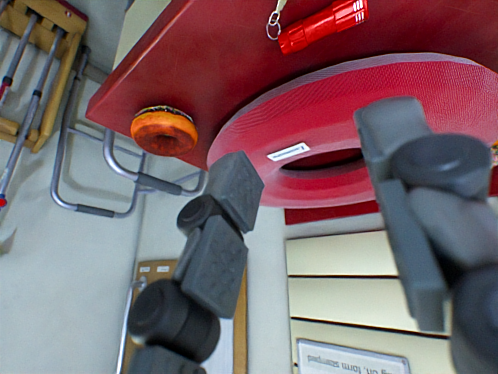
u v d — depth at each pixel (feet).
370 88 0.664
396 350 1.500
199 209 0.211
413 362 1.435
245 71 0.824
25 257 3.013
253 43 0.725
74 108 3.837
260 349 2.169
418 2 0.612
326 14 0.599
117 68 0.913
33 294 2.996
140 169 4.111
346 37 0.703
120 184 4.144
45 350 2.970
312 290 1.933
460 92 0.659
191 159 1.447
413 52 0.747
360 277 1.763
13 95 3.273
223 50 0.748
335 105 0.705
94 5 3.272
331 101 0.701
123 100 0.967
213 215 0.209
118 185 4.114
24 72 3.426
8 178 2.753
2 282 2.813
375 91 0.664
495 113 0.729
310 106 0.724
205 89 0.905
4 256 2.872
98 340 3.413
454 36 0.696
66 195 3.496
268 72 0.826
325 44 0.725
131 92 0.924
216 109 1.012
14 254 2.942
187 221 0.211
